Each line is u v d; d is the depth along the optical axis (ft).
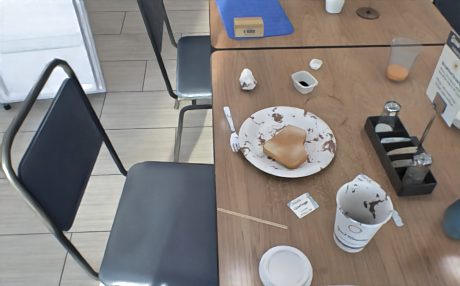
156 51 4.578
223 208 2.630
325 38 4.009
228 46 3.901
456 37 2.354
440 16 4.315
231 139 3.036
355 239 2.287
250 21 3.996
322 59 3.766
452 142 3.050
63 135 3.093
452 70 2.425
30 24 5.952
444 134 3.107
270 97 3.390
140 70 7.744
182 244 3.525
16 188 2.572
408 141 2.906
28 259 5.066
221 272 2.330
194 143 6.448
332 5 4.262
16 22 5.892
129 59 7.985
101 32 8.645
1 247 5.176
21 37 6.065
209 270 3.371
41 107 7.003
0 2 5.653
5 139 2.508
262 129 3.122
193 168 4.127
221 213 2.604
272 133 3.096
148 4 4.412
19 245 5.197
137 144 6.423
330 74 3.611
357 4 4.479
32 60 6.361
